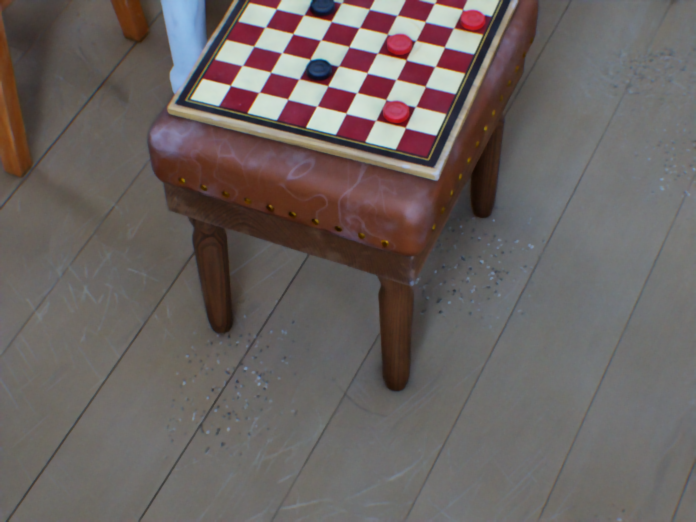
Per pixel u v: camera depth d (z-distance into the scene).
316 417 1.941
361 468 1.892
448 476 1.883
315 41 1.811
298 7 1.850
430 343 2.011
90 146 2.248
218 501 1.866
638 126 2.254
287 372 1.986
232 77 1.775
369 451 1.907
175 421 1.941
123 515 1.856
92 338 2.025
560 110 2.278
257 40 1.814
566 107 2.281
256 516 1.852
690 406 1.942
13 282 2.088
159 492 1.876
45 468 1.900
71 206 2.174
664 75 2.321
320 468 1.893
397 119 1.718
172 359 2.002
